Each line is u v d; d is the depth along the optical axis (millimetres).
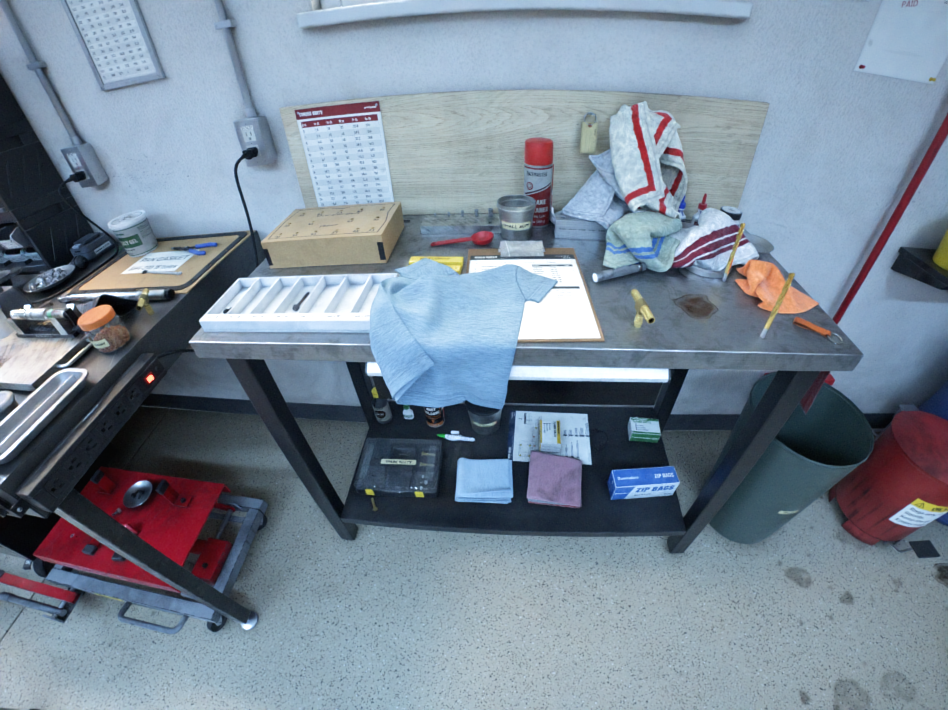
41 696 871
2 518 938
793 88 766
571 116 849
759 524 1093
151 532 1016
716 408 1481
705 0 660
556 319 665
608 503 1170
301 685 949
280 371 1512
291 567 1206
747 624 1017
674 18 712
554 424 1352
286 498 1401
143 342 730
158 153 958
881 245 939
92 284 921
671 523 1105
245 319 665
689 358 611
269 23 758
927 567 1063
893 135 794
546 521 1138
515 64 802
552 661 994
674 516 1121
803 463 871
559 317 669
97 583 1019
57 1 710
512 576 1184
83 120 894
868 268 988
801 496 948
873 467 1086
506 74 817
